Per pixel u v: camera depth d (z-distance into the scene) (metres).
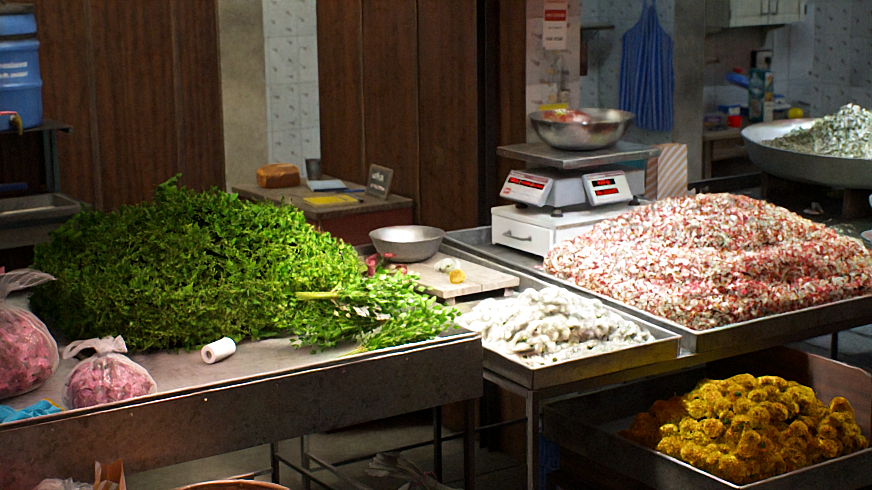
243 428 3.358
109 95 6.832
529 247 4.825
